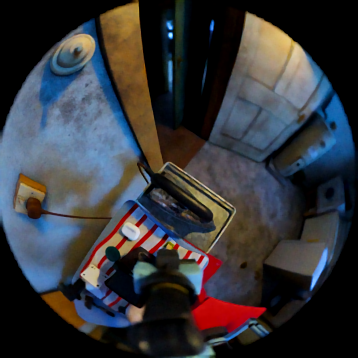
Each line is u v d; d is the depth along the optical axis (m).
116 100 0.194
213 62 0.940
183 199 0.229
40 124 0.067
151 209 0.345
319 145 0.438
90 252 0.263
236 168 1.347
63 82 0.061
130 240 0.295
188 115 1.689
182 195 0.230
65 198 0.200
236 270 0.887
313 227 0.670
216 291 0.791
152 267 0.119
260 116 0.780
